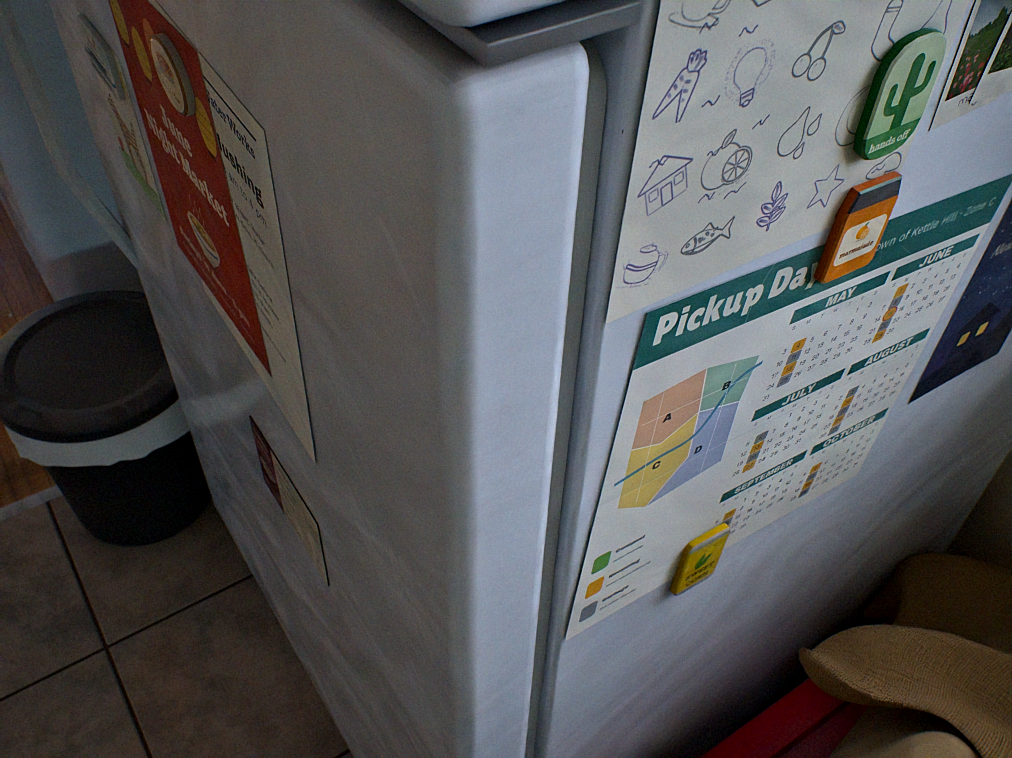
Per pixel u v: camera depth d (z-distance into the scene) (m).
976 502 1.079
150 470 1.435
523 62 0.308
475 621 0.533
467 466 0.431
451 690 0.600
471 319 0.367
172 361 1.201
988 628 0.974
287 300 0.562
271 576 1.197
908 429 0.766
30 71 0.902
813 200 0.456
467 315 0.365
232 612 1.479
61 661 1.414
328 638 0.978
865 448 0.731
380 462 0.529
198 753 1.321
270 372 0.686
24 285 2.025
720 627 0.810
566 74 0.316
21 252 2.105
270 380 0.700
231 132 0.522
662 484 0.559
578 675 0.682
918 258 0.568
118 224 1.055
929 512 0.981
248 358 0.741
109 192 1.580
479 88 0.301
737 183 0.410
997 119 0.514
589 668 0.686
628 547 0.587
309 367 0.584
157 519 1.523
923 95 0.442
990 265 0.642
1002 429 0.940
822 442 0.670
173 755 1.318
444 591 0.520
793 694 1.006
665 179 0.378
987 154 0.534
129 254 1.085
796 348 0.548
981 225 0.591
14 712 1.357
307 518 0.793
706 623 0.780
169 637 1.446
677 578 0.664
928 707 0.758
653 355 0.459
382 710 0.862
